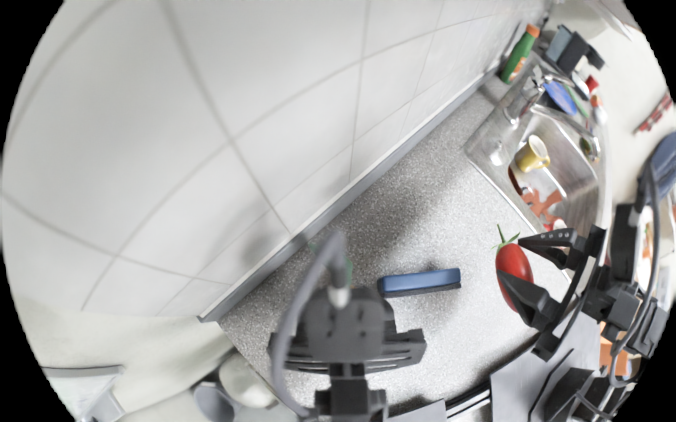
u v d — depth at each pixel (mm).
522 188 582
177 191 109
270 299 320
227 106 99
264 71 100
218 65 78
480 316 313
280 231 267
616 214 80
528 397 213
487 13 210
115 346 137
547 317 134
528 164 566
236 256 224
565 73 599
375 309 132
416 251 352
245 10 66
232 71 86
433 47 197
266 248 271
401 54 171
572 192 550
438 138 430
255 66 93
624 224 68
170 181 100
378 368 205
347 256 347
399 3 117
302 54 107
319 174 236
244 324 303
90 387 89
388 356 193
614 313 75
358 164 297
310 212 296
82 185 53
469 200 385
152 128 73
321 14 92
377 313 132
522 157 575
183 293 185
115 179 69
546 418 168
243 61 86
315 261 107
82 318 81
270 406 656
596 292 101
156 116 71
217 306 265
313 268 106
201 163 111
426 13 142
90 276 75
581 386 140
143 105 62
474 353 290
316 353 132
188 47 61
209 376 947
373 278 336
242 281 278
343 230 361
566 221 532
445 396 263
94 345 102
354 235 359
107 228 77
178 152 94
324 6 89
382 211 374
